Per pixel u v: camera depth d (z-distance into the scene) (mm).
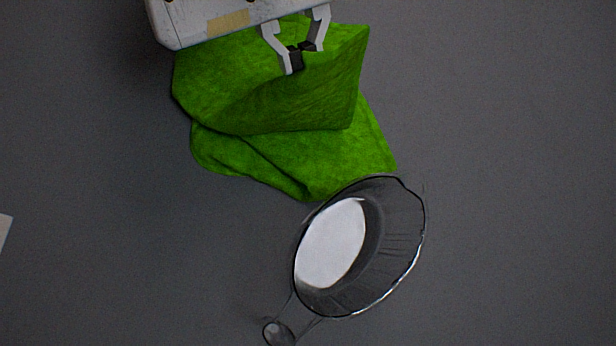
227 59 600
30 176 588
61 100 601
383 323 594
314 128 562
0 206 582
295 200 604
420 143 622
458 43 640
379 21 637
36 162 591
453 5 646
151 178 597
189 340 578
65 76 604
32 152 592
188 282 585
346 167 591
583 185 629
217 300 585
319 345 586
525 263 613
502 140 629
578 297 612
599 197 628
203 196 598
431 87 631
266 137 583
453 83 633
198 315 582
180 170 600
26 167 589
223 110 551
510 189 622
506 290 607
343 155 596
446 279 604
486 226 615
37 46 606
